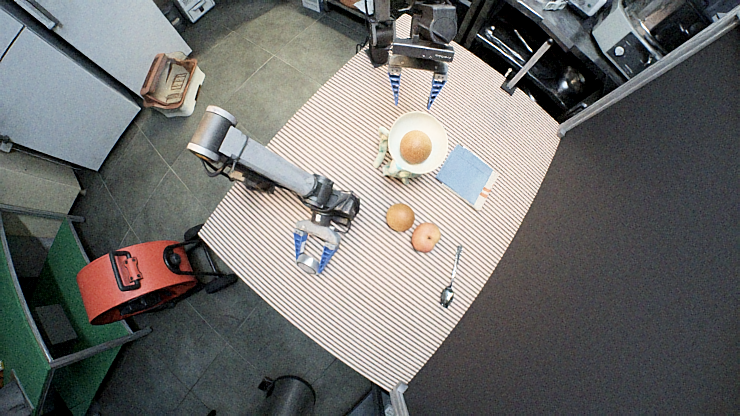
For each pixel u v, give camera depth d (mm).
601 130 573
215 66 1700
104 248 1436
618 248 332
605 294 307
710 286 136
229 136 375
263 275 729
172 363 1319
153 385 1273
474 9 1027
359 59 860
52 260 1174
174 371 1308
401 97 835
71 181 1350
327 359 1373
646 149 359
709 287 136
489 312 606
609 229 379
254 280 725
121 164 1554
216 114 354
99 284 711
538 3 831
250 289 1435
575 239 469
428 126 629
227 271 1448
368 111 823
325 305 719
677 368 128
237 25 1779
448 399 476
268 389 1324
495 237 760
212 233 746
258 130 1606
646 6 486
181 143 1586
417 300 725
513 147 815
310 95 1654
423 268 742
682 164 249
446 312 720
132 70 1305
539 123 837
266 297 718
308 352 1378
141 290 805
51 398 1106
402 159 644
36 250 1172
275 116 1624
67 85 907
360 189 778
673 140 286
